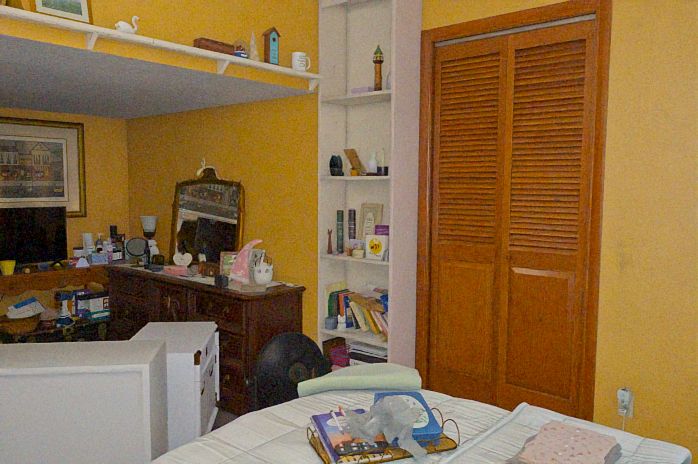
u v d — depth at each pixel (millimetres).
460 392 3348
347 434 1791
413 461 1715
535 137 2971
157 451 2307
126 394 2172
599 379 2792
